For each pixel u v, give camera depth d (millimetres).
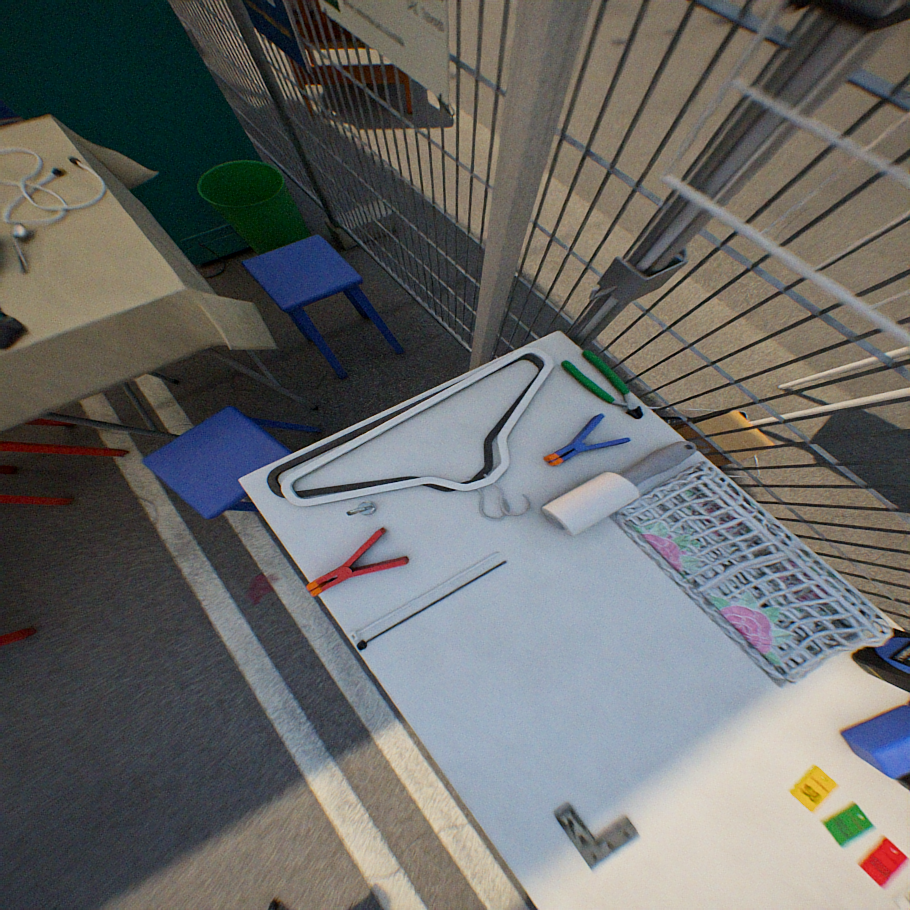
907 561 1024
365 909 766
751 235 189
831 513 1066
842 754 275
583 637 298
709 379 1210
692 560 316
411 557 317
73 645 920
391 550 319
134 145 905
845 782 269
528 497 328
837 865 253
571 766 270
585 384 369
